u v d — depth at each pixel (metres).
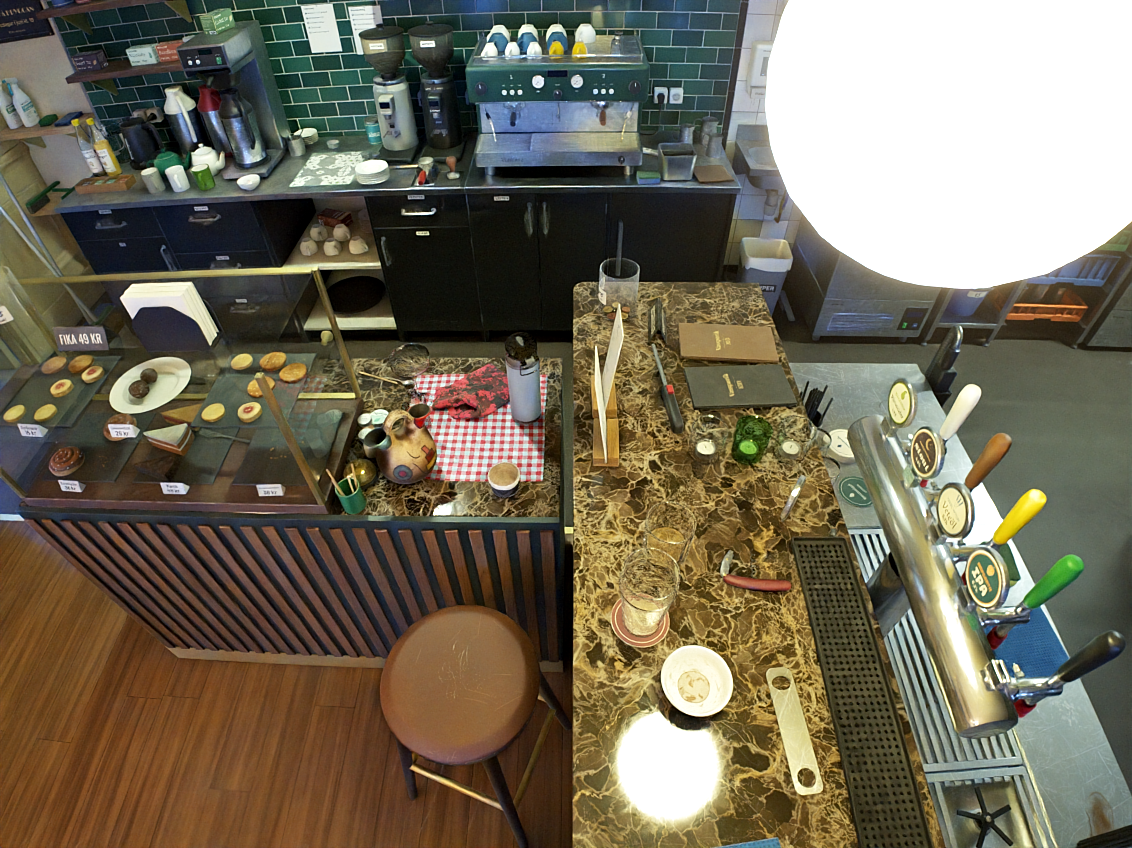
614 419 1.235
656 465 1.185
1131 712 1.866
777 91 0.357
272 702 1.989
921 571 0.875
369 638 1.898
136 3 2.401
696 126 3.003
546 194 2.642
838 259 2.850
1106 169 0.264
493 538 1.435
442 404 1.635
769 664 0.911
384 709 1.278
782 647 0.929
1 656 2.072
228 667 2.071
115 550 1.533
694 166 2.581
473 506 1.429
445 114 2.711
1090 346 3.216
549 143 2.612
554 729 1.930
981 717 0.724
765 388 1.314
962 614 0.813
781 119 0.360
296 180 2.705
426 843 1.705
